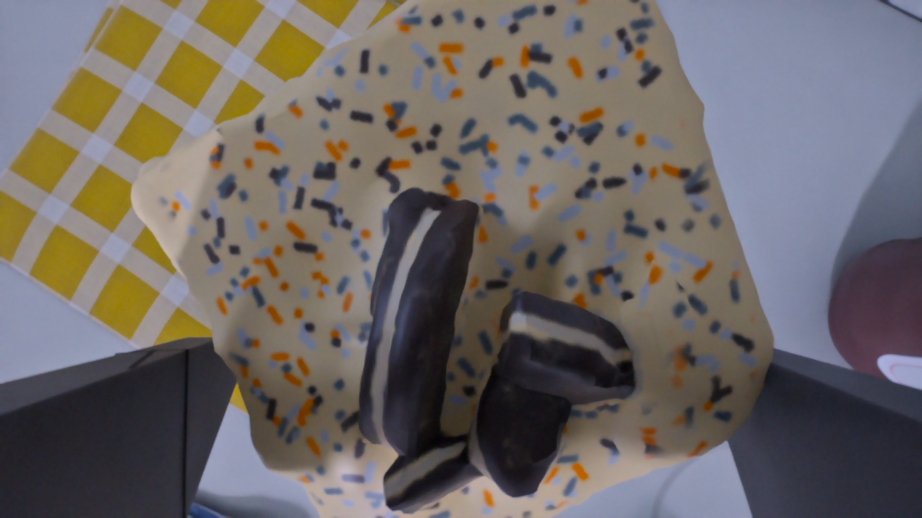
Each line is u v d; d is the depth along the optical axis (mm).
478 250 78
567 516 246
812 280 250
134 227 250
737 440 86
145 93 253
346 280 82
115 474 66
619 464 80
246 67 253
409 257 71
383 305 69
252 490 248
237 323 84
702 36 256
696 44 255
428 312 67
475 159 78
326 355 83
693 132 73
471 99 75
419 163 79
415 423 71
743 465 84
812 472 66
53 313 253
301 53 253
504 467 75
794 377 71
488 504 83
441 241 70
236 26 254
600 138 74
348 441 80
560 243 76
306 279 83
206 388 89
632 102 73
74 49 259
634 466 80
